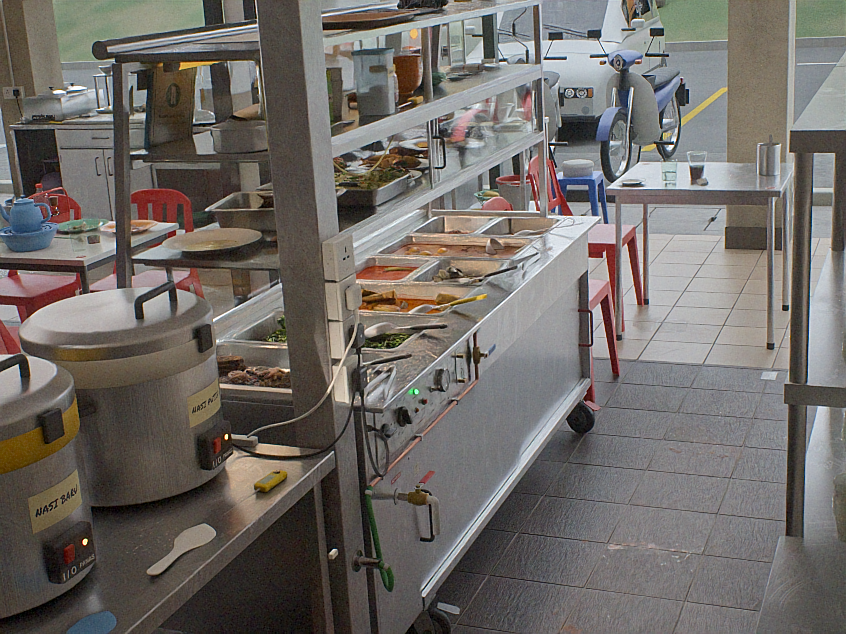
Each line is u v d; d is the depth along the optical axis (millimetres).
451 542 3521
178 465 2503
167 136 3118
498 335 3783
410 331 3541
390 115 3353
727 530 4000
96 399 2415
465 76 4181
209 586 3183
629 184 5803
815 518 2414
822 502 2480
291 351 2724
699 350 5771
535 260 4078
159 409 2454
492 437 3822
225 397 2998
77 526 2148
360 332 2701
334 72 3361
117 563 2278
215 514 2458
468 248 4456
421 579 3316
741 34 7246
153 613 2108
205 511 2474
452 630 3511
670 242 7875
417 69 3832
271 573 3096
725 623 3458
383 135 3291
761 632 1920
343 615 2873
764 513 4102
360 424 2876
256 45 2835
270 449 2771
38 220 5212
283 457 2713
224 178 6076
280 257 2668
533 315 4119
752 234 7537
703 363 5595
